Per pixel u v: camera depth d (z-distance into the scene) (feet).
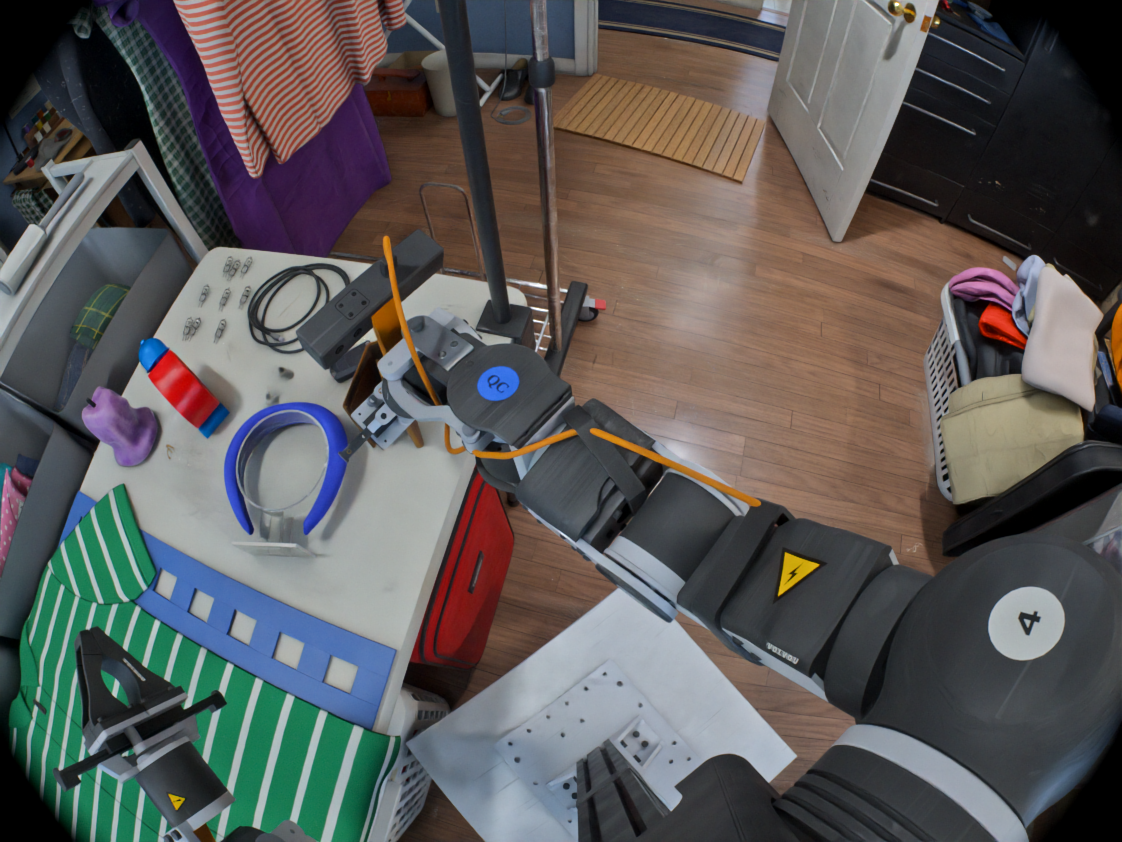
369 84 6.800
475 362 1.196
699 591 0.862
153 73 2.035
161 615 1.864
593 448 1.079
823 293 5.517
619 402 5.002
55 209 1.818
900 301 5.487
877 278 5.626
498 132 6.776
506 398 1.139
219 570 1.978
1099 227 4.572
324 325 1.226
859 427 4.839
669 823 0.556
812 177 6.036
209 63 1.687
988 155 4.786
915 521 4.420
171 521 2.066
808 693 3.858
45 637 1.744
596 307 5.140
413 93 6.661
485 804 2.323
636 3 8.828
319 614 1.912
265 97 2.207
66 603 1.838
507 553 3.923
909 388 5.008
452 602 2.719
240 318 2.523
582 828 1.147
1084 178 4.167
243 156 2.211
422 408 1.215
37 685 1.620
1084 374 3.045
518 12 6.611
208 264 2.716
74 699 1.636
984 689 0.384
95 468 2.181
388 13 2.830
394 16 2.852
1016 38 3.498
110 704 0.788
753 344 5.241
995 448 3.502
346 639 1.855
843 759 0.456
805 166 6.168
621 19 8.419
